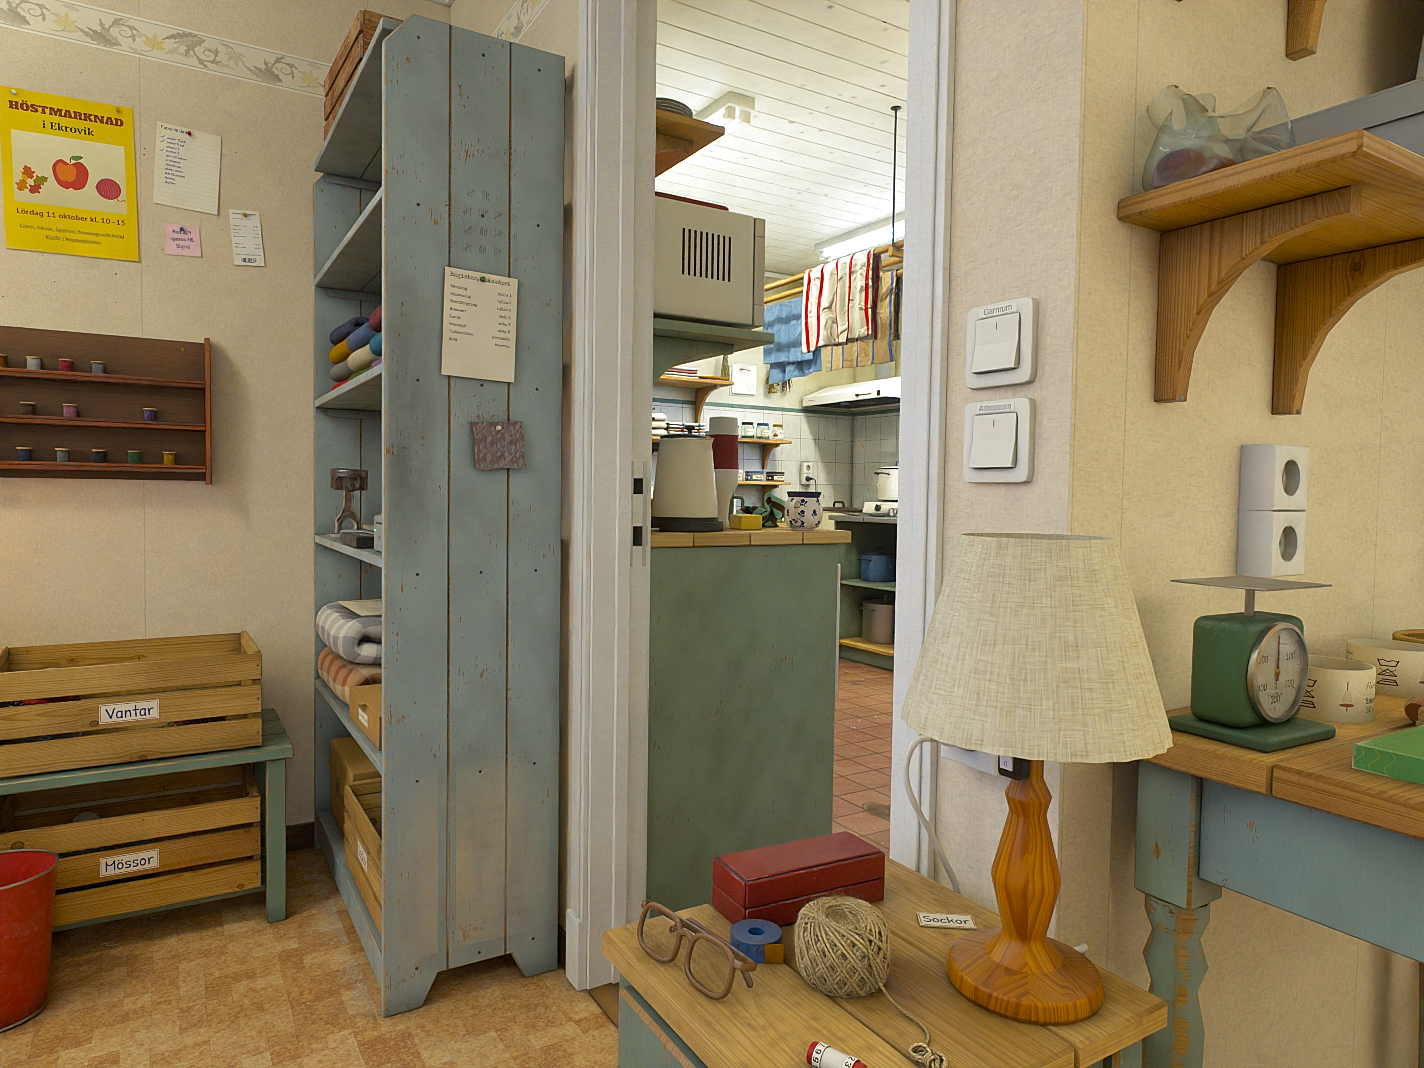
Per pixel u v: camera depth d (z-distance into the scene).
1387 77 1.095
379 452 2.462
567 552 1.833
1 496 2.066
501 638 1.745
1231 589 0.961
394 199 1.607
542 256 1.755
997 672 0.637
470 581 1.708
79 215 2.118
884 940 0.697
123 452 2.180
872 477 5.937
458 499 1.690
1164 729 0.649
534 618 1.778
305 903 2.111
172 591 2.251
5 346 2.054
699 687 1.981
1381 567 1.142
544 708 1.797
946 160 0.925
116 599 2.191
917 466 0.955
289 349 2.367
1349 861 0.693
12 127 2.047
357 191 2.404
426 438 1.654
